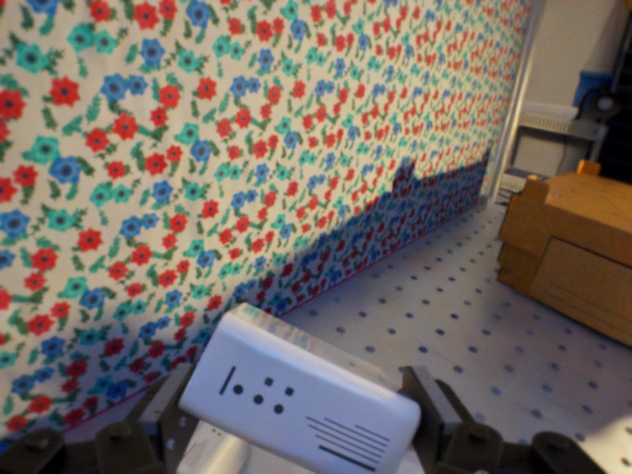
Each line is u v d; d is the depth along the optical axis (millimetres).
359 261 618
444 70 608
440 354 461
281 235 445
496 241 809
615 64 1469
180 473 240
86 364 307
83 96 237
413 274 643
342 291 575
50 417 295
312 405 101
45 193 240
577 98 1580
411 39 503
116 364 331
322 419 101
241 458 295
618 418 375
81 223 266
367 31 429
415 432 103
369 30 431
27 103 213
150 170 294
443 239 792
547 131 1750
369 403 103
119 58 245
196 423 121
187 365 122
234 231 386
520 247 590
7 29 190
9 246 233
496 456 78
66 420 308
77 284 279
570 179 721
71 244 265
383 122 524
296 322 497
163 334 362
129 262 308
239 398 100
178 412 103
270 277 458
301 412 101
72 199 255
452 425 93
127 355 338
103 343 314
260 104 353
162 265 334
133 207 294
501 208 1028
